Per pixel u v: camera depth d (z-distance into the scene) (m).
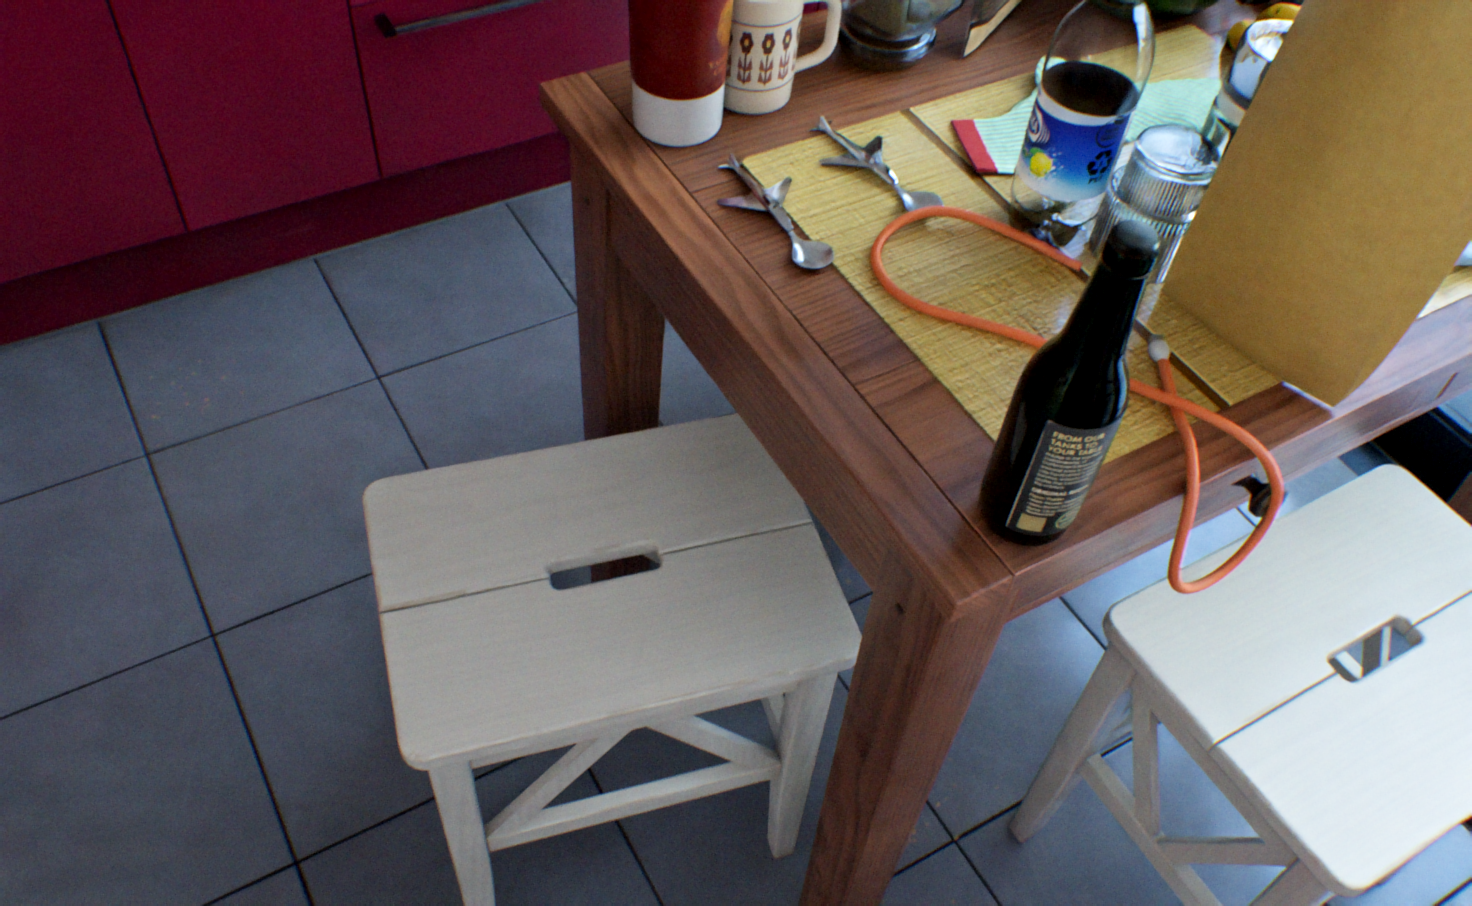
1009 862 1.437
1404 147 0.696
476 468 1.182
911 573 0.774
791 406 0.841
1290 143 0.750
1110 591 1.695
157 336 1.885
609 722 1.031
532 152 2.094
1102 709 1.204
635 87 0.985
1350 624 1.132
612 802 1.216
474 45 1.833
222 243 1.911
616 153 0.998
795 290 0.907
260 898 1.355
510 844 1.204
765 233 0.946
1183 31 1.174
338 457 1.757
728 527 1.157
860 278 0.917
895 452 0.812
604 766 1.481
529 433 1.809
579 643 1.066
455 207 2.092
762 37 0.985
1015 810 1.479
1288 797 1.016
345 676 1.535
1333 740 1.053
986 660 0.897
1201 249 0.853
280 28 1.665
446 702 1.022
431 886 1.375
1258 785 1.022
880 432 0.823
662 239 0.937
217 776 1.441
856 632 1.092
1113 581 1.706
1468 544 1.202
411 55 1.792
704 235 0.940
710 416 1.854
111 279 1.857
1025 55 1.133
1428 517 1.221
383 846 1.401
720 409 1.864
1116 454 0.821
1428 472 1.870
